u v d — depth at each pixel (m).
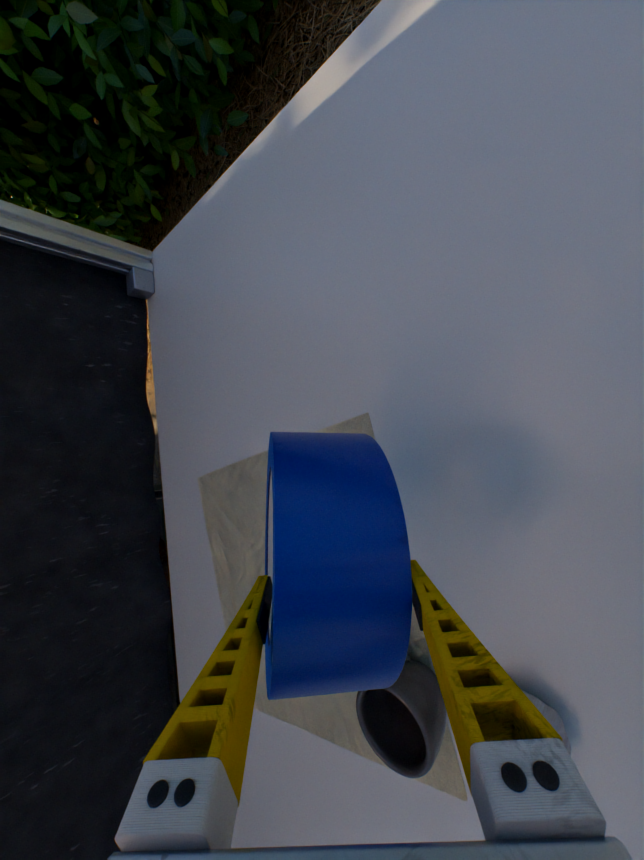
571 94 0.213
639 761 0.202
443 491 0.275
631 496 0.200
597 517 0.211
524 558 0.238
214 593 0.516
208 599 0.528
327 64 0.341
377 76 0.304
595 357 0.209
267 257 0.411
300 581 0.112
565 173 0.216
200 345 0.521
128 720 0.578
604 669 0.211
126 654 0.571
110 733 0.557
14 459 0.489
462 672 0.090
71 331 0.558
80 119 1.364
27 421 0.512
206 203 0.497
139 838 0.069
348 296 0.332
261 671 0.443
